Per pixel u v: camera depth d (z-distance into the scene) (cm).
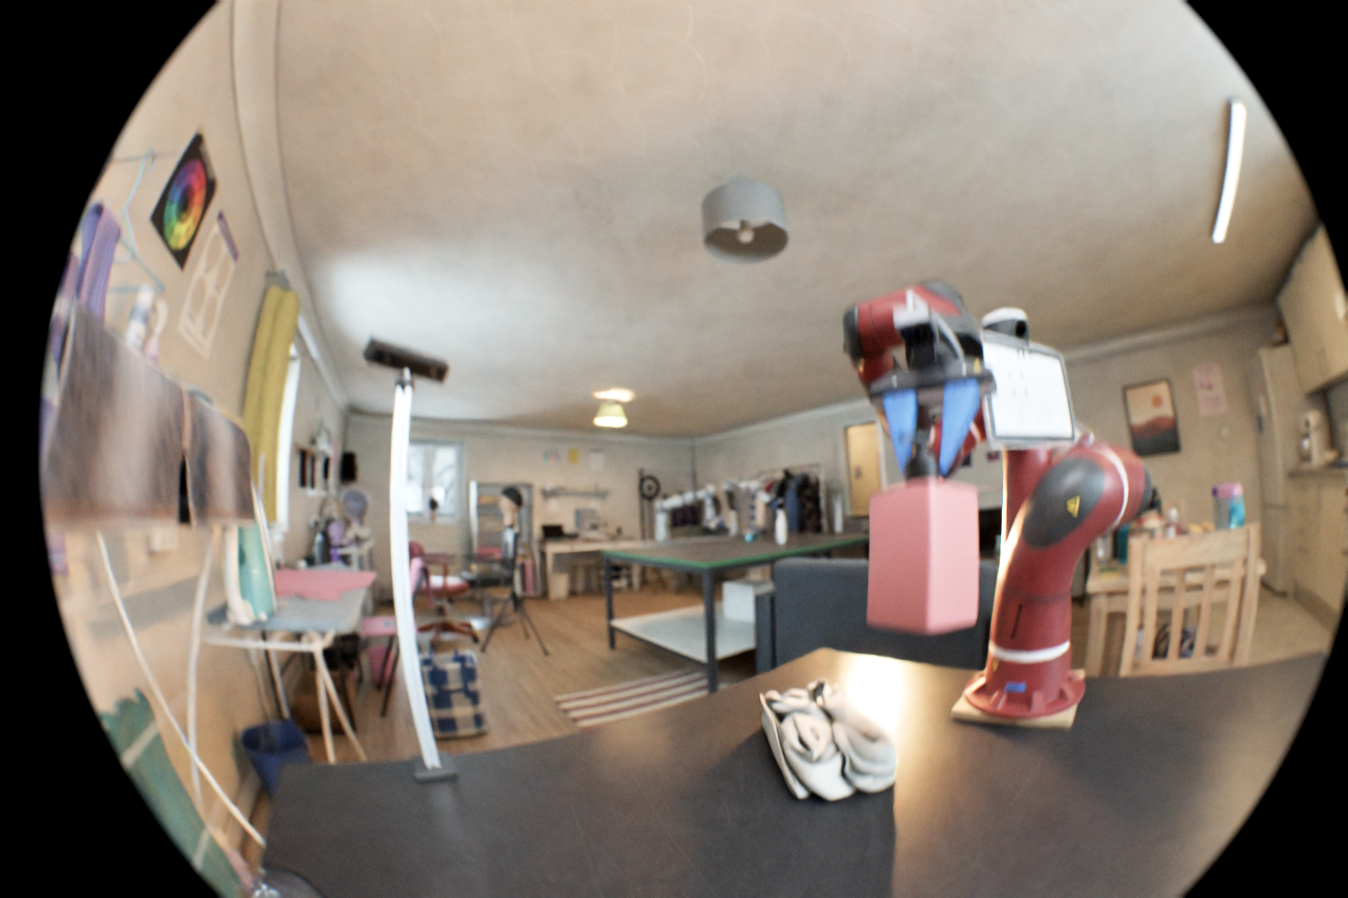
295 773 27.5
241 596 47.1
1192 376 204.5
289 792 23.5
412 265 173.1
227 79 32.3
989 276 203.5
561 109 102.9
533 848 29.1
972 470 385.4
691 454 746.9
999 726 44.5
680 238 183.0
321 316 197.3
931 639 158.1
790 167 136.5
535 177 132.9
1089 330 258.0
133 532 13.4
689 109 108.7
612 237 178.4
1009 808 27.1
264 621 50.9
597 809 37.7
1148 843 11.4
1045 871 16.1
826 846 29.6
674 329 287.1
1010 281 205.4
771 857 29.1
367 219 131.0
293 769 28.0
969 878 19.6
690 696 225.7
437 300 212.0
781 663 222.4
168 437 19.7
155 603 43.7
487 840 28.8
